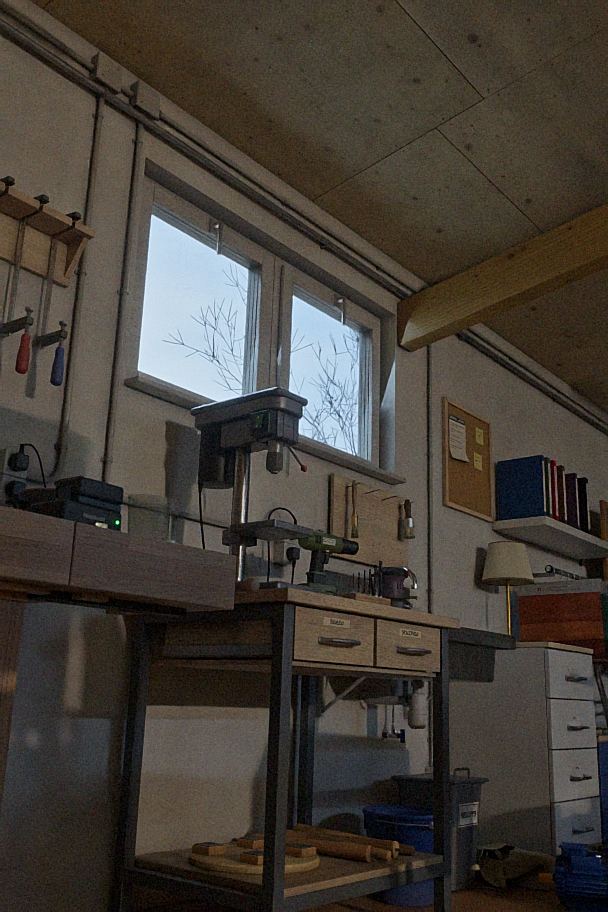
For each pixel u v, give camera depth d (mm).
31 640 2156
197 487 2677
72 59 2534
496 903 2782
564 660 3478
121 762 2312
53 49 2484
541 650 3394
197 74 2743
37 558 1427
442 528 3797
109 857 2241
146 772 2371
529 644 3426
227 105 2876
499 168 3296
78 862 2169
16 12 2373
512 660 3459
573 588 3936
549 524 4023
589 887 2700
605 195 3511
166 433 2609
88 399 2401
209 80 2770
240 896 1939
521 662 3434
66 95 2497
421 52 2743
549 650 3384
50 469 2272
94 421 2406
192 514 2617
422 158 3204
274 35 2630
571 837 3297
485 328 4421
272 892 1888
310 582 2516
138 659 2326
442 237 3678
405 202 3435
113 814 2269
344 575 3176
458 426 4018
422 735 3443
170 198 2846
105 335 2481
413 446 3707
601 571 5174
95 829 2221
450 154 3197
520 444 4547
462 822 2995
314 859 2177
